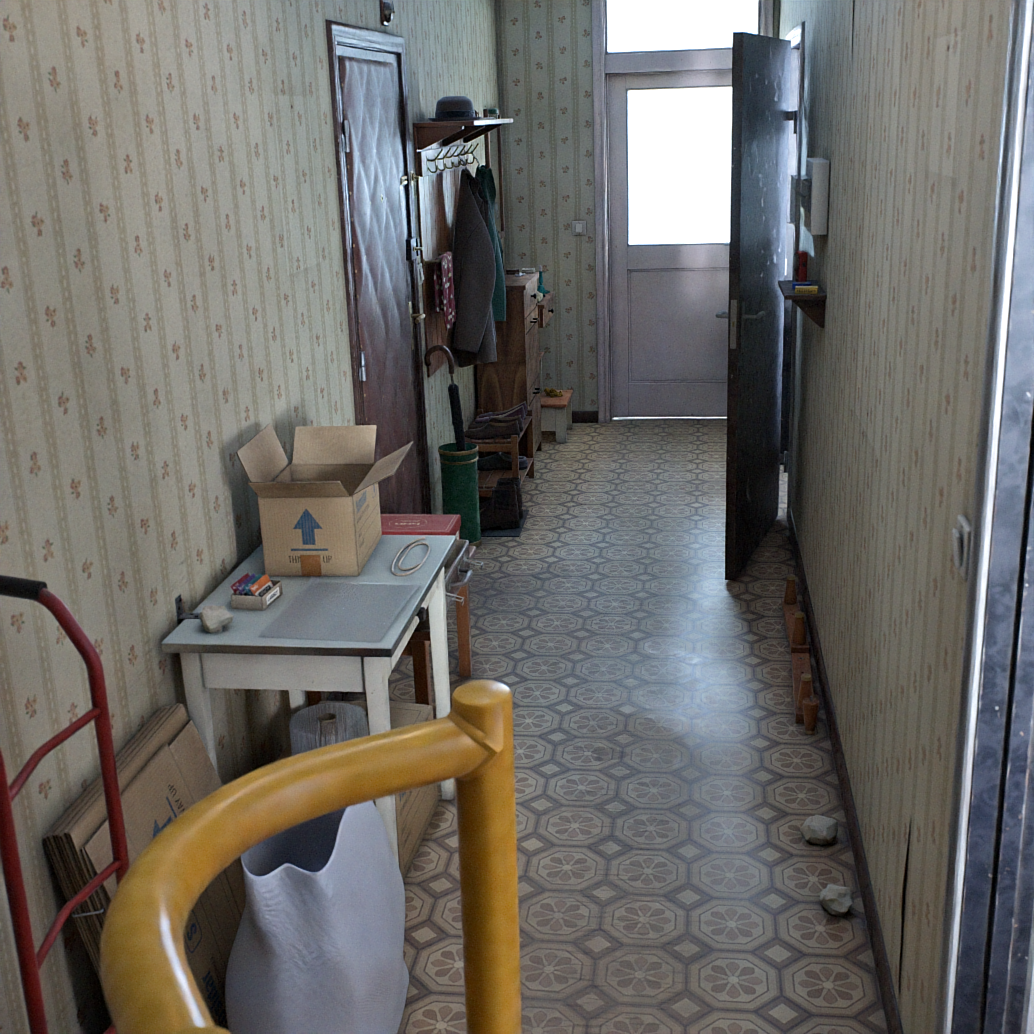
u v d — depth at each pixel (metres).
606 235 7.430
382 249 4.638
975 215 1.894
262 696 3.429
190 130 2.918
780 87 5.124
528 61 7.198
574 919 2.997
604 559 5.393
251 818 1.493
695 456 6.935
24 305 2.211
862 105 3.266
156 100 2.736
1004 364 1.698
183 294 2.886
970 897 1.937
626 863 3.212
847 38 3.624
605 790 3.560
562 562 5.375
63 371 2.347
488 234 5.833
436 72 5.581
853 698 3.353
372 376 4.499
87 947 2.339
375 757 1.601
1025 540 1.759
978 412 1.863
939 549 2.159
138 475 2.663
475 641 4.599
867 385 3.121
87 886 2.081
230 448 3.181
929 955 2.221
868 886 2.968
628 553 5.456
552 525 5.861
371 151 4.427
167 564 2.812
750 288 4.907
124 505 2.600
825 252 4.227
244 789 1.512
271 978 2.371
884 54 2.872
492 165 6.989
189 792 2.666
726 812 3.428
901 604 2.563
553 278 7.546
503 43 7.186
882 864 2.798
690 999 2.714
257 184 3.358
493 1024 1.794
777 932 2.924
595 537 5.675
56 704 2.332
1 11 2.131
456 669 4.372
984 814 1.893
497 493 5.763
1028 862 1.907
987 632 1.808
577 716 4.002
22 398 2.207
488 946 1.755
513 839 1.732
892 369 2.711
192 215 2.933
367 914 2.443
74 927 2.406
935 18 2.238
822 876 3.130
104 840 2.343
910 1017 2.413
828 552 4.044
